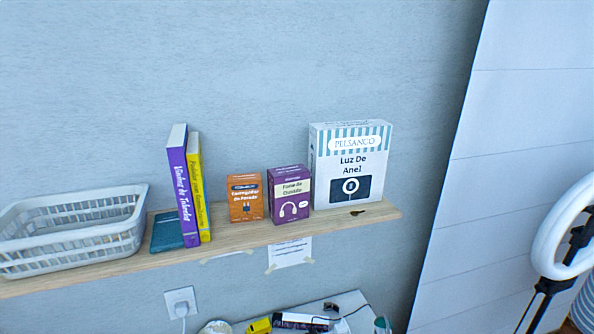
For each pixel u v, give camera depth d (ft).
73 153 2.002
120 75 1.907
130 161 2.146
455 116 3.023
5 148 1.863
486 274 3.746
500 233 3.461
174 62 1.979
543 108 2.808
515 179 3.124
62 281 1.675
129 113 2.015
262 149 2.456
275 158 2.531
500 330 4.619
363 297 3.499
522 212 3.432
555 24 2.430
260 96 2.267
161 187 2.303
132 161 2.151
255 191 2.133
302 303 3.431
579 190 1.761
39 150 1.929
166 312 2.824
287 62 2.229
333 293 3.545
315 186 2.287
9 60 1.696
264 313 3.286
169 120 2.119
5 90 1.746
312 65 2.303
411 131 2.910
